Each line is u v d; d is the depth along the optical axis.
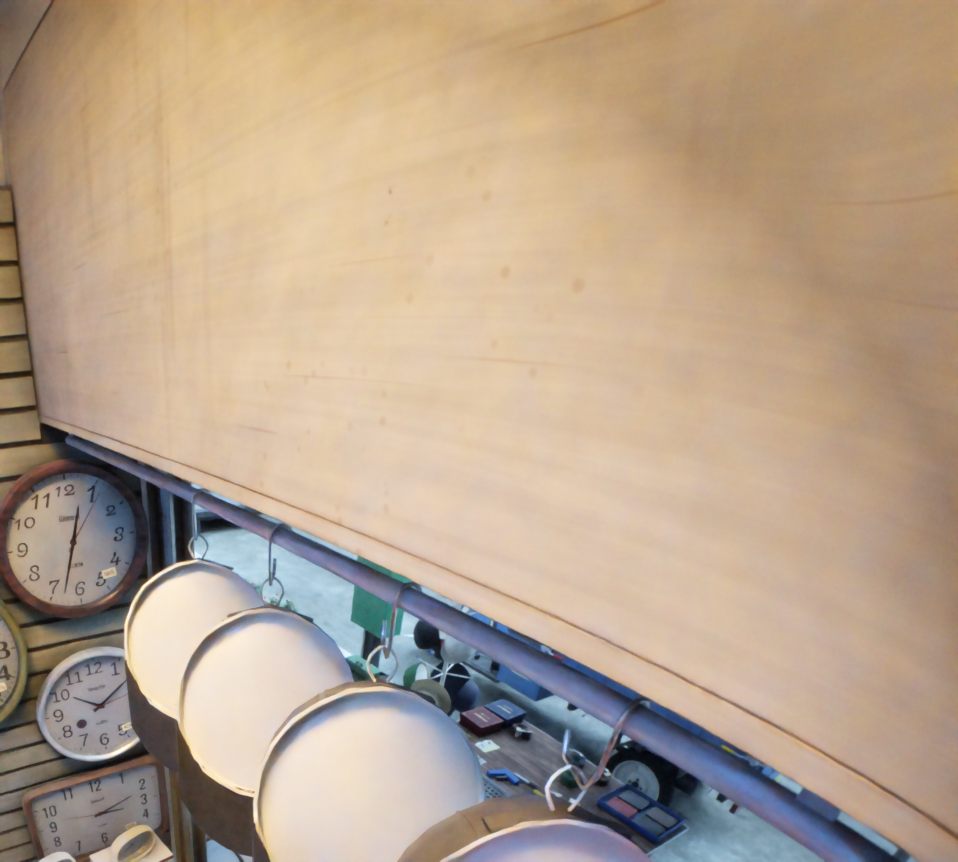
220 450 0.473
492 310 0.225
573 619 0.240
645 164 0.149
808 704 0.167
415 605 0.366
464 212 0.217
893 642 0.139
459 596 0.294
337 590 6.580
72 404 0.830
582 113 0.157
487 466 0.255
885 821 0.152
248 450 0.435
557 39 0.148
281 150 0.296
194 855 1.885
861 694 0.151
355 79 0.232
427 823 0.468
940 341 0.102
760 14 0.104
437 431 0.274
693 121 0.129
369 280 0.278
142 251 0.492
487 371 0.238
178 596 0.686
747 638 0.179
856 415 0.129
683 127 0.133
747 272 0.140
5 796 1.470
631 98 0.141
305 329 0.334
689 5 0.114
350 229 0.276
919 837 0.143
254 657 0.571
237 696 0.590
